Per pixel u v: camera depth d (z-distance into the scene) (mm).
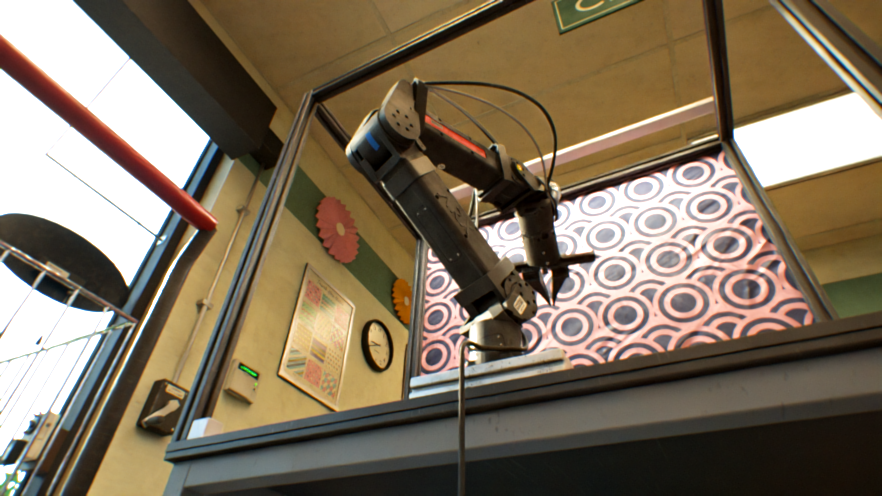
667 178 1293
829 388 366
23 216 1524
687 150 1289
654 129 1258
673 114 1223
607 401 436
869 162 2871
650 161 1322
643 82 2572
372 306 3025
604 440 440
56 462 1396
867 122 2680
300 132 1100
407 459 500
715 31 1040
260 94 2308
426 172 617
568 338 1148
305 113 1141
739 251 1082
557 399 459
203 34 2058
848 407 370
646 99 2646
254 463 583
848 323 376
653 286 1127
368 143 613
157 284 1837
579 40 2414
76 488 452
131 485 1466
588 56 2475
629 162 2971
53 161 1655
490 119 2778
